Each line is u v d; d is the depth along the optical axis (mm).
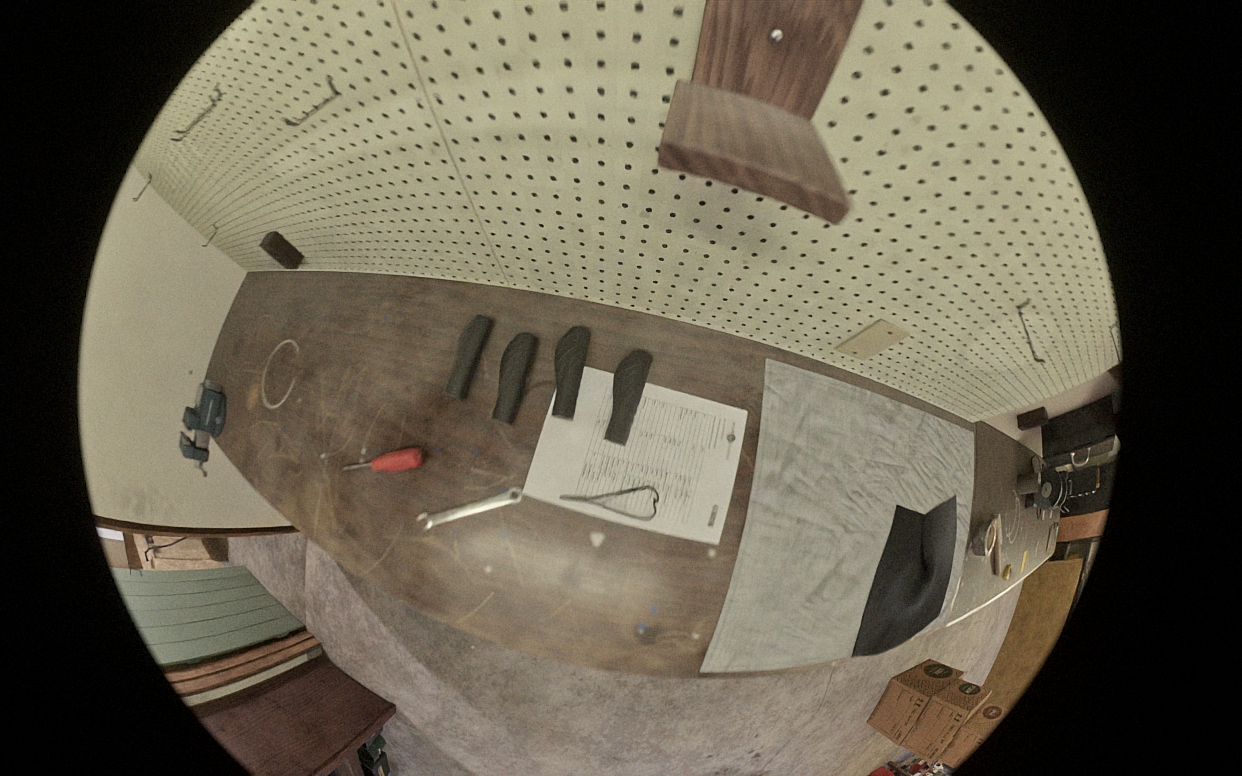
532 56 137
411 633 1063
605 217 309
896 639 303
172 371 321
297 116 139
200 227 280
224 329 527
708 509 411
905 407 446
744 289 364
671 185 246
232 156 139
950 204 117
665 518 409
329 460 427
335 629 1012
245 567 1011
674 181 241
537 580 385
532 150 233
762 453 431
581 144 221
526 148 232
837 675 924
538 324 491
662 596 378
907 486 402
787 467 424
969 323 213
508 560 393
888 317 296
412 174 268
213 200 210
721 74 120
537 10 96
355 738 472
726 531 402
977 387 307
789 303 358
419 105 178
